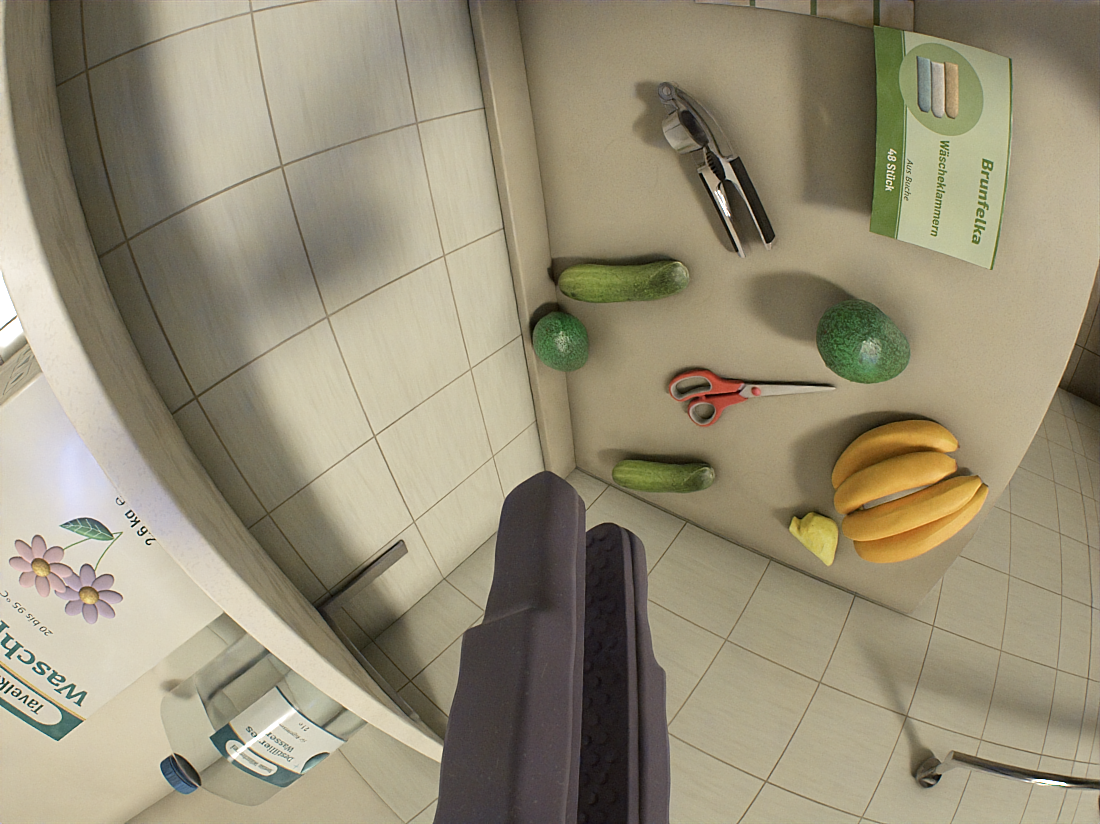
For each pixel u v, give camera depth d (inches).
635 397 25.32
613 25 14.92
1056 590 14.00
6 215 2.81
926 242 9.97
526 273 23.04
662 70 14.92
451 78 16.97
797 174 13.84
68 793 6.70
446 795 1.99
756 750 15.29
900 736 12.95
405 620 24.13
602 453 29.84
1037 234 8.10
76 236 6.31
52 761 6.70
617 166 18.73
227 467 14.75
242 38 10.19
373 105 14.97
